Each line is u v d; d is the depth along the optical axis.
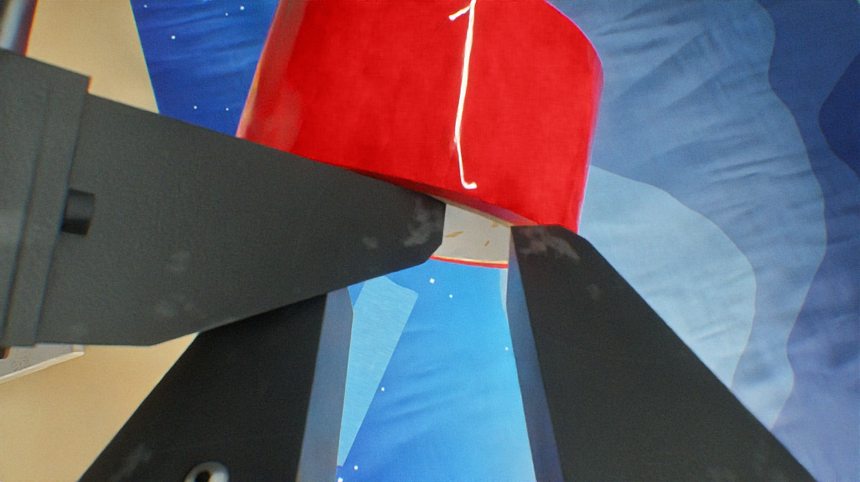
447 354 0.470
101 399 0.464
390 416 0.458
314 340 0.095
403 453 0.451
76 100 0.068
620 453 0.077
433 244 0.119
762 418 0.455
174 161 0.082
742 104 0.527
